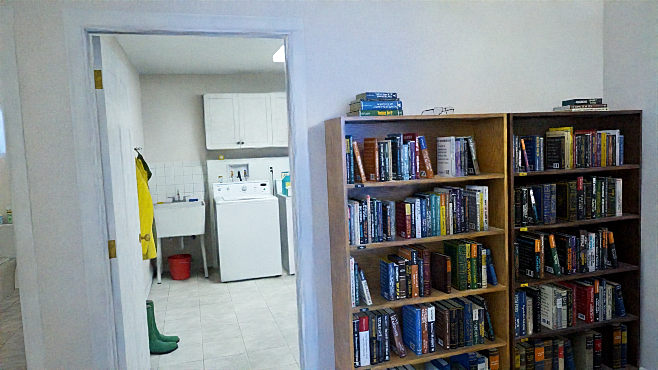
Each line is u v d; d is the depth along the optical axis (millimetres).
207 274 5386
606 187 2604
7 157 1961
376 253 2468
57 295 2051
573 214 2554
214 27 2164
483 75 2615
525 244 2569
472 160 2336
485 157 2509
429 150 2521
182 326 3920
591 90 2846
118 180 2406
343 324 2253
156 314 4241
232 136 5610
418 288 2305
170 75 5651
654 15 2530
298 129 2312
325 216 2393
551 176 2772
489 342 2441
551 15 2724
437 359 2455
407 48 2468
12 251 5095
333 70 2356
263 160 5947
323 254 2404
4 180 5210
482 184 2551
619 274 2801
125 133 2770
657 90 2541
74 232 2055
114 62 2506
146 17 2074
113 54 2491
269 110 5713
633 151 2660
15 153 1959
